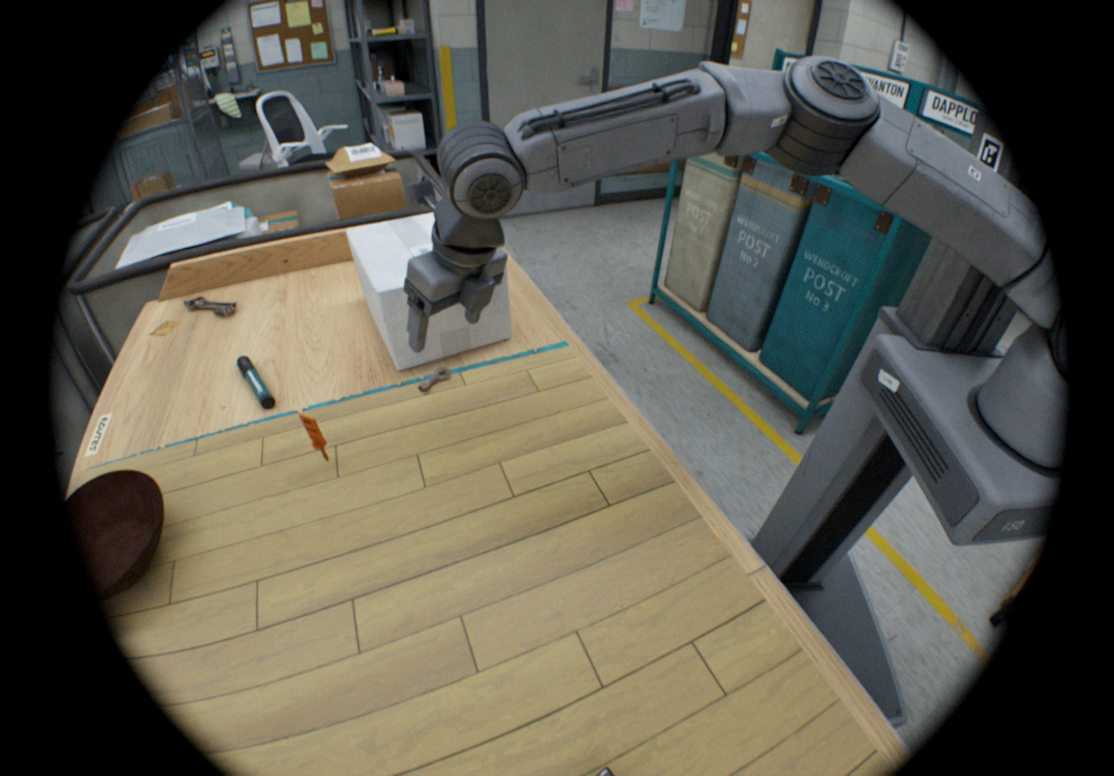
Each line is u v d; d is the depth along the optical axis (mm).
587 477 537
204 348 723
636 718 345
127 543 434
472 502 506
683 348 2230
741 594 429
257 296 859
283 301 843
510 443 576
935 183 366
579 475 539
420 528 479
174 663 348
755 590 432
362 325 781
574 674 372
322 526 475
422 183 471
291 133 2931
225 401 623
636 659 382
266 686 347
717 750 325
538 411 622
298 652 373
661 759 322
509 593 427
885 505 816
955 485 440
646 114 380
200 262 842
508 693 359
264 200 1464
